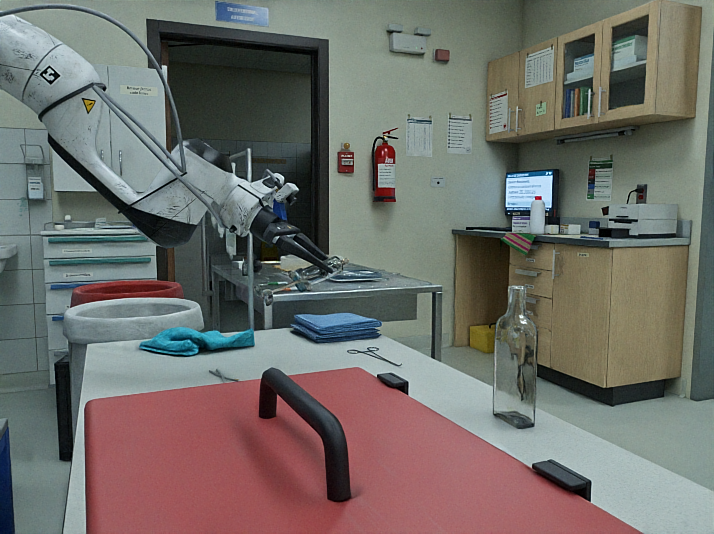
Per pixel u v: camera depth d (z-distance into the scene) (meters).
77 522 0.624
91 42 3.440
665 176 3.445
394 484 0.296
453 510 0.271
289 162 7.994
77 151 0.901
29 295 3.441
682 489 0.701
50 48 0.867
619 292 3.153
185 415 0.392
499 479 0.302
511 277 3.869
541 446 0.824
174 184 0.931
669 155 3.416
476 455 0.330
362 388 0.450
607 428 2.902
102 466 0.315
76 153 0.902
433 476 0.305
